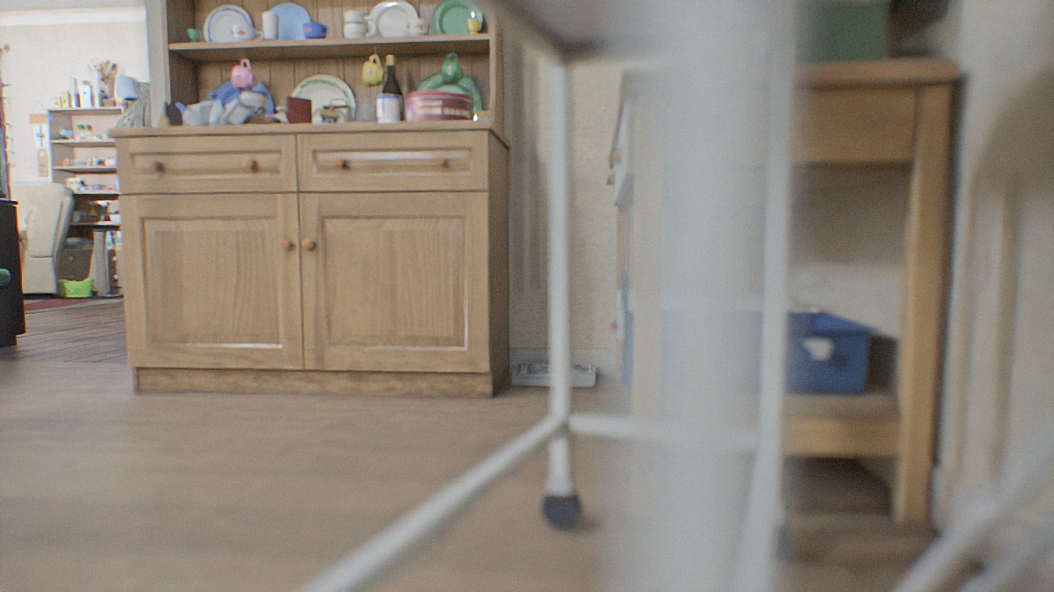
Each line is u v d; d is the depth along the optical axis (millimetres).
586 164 2517
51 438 1745
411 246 2137
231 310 2215
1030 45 961
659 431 160
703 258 153
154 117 453
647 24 153
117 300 5965
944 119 1137
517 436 1751
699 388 156
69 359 2946
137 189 2207
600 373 2570
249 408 2058
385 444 1685
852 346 1329
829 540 1135
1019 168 984
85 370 2686
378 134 2113
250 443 1696
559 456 1164
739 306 151
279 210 2167
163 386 2288
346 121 2410
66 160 6569
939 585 985
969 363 1114
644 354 160
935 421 1225
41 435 1773
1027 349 963
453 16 2470
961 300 1140
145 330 2250
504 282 2449
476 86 2473
